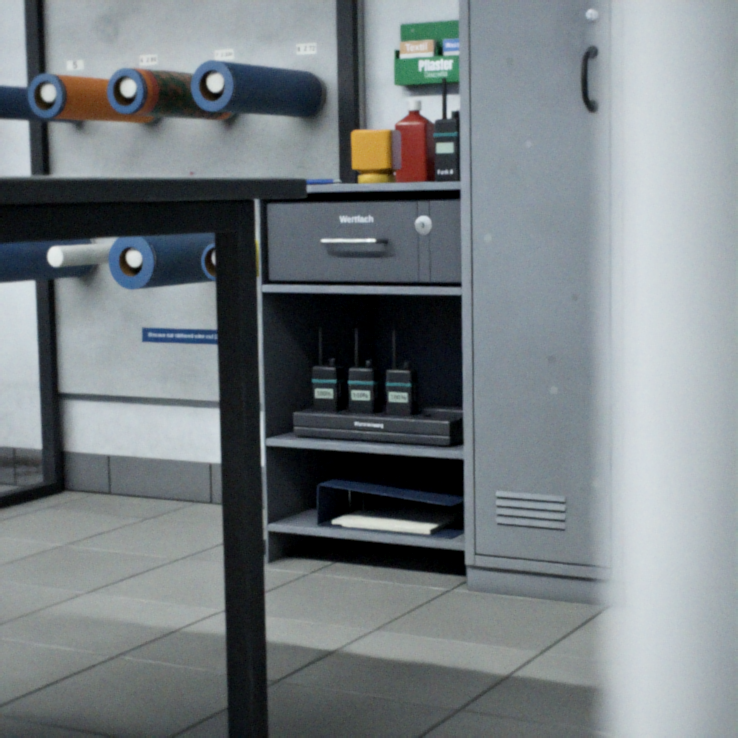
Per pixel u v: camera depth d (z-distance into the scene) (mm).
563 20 2644
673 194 111
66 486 3911
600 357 2675
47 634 2616
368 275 2936
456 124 2845
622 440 117
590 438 2699
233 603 1777
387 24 3360
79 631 2631
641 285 113
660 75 111
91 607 2785
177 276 3325
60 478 3880
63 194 1394
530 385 2742
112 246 3275
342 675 2363
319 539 3266
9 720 2185
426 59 3282
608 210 2641
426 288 2864
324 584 2920
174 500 3831
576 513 2726
